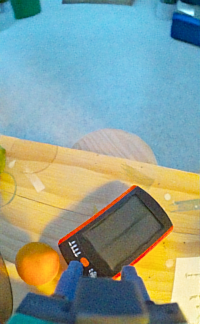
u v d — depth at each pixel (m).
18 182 0.254
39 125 1.288
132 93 1.423
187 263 0.190
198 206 0.227
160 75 1.555
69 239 0.200
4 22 2.783
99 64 1.643
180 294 0.170
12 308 0.164
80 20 2.357
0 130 1.286
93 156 0.271
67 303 0.069
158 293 0.176
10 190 0.248
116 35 2.004
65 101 1.396
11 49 1.974
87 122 1.284
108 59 1.688
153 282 0.184
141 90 1.442
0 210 0.233
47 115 1.331
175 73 1.581
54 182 0.253
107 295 0.056
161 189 0.243
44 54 1.805
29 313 0.056
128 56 1.720
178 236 0.210
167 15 2.343
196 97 1.414
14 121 1.321
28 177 0.257
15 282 0.185
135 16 2.473
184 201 0.233
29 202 0.239
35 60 1.751
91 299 0.053
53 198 0.242
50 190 0.247
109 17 2.412
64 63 1.677
